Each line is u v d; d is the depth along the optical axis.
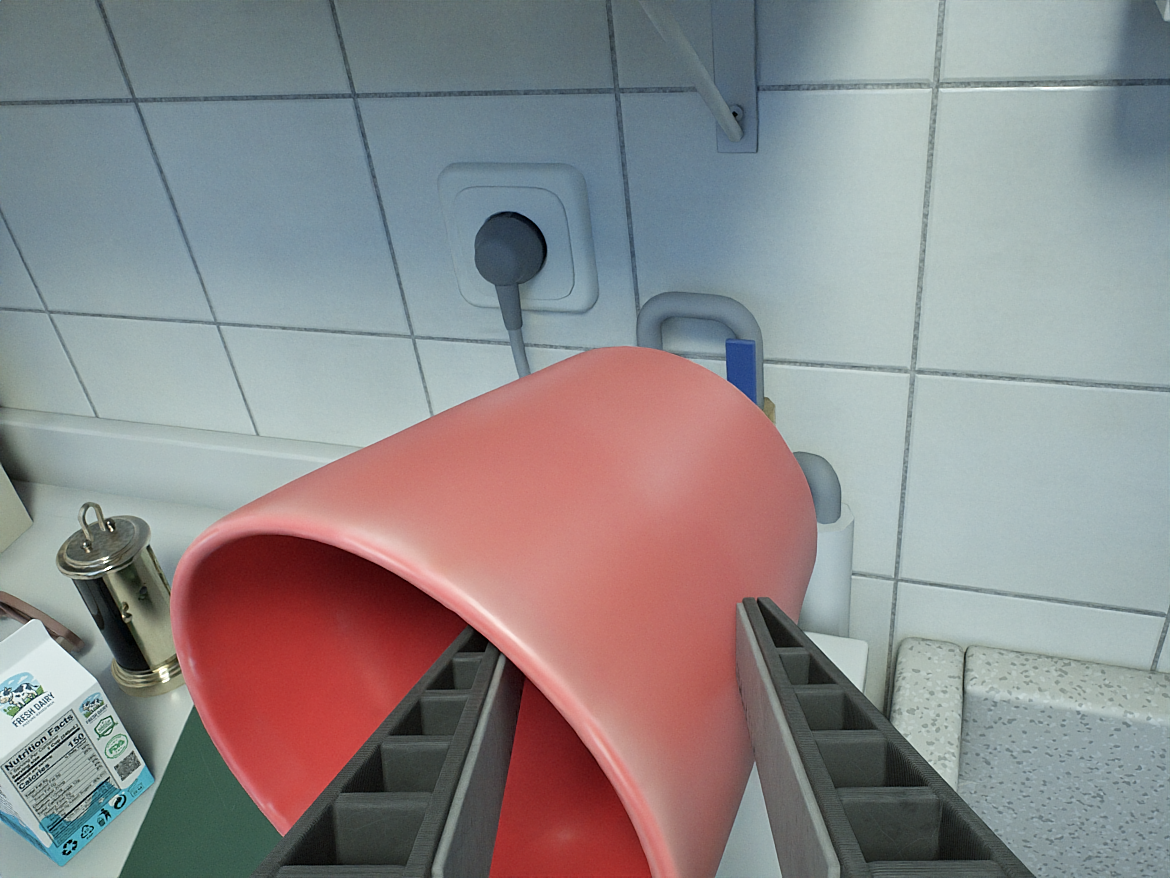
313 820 0.094
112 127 0.613
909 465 0.570
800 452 0.572
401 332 0.634
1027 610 0.602
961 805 0.094
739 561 0.171
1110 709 0.575
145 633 0.595
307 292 0.639
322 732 0.212
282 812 0.204
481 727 0.115
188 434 0.741
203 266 0.655
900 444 0.564
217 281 0.659
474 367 0.631
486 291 0.581
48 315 0.732
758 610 0.150
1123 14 0.411
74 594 0.700
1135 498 0.537
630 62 0.488
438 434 0.169
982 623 0.619
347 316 0.640
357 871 0.086
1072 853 0.650
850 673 0.566
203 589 0.178
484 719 0.117
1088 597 0.583
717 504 0.175
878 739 0.108
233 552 0.172
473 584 0.133
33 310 0.734
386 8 0.512
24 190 0.667
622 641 0.140
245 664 0.199
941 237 0.489
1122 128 0.436
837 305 0.527
